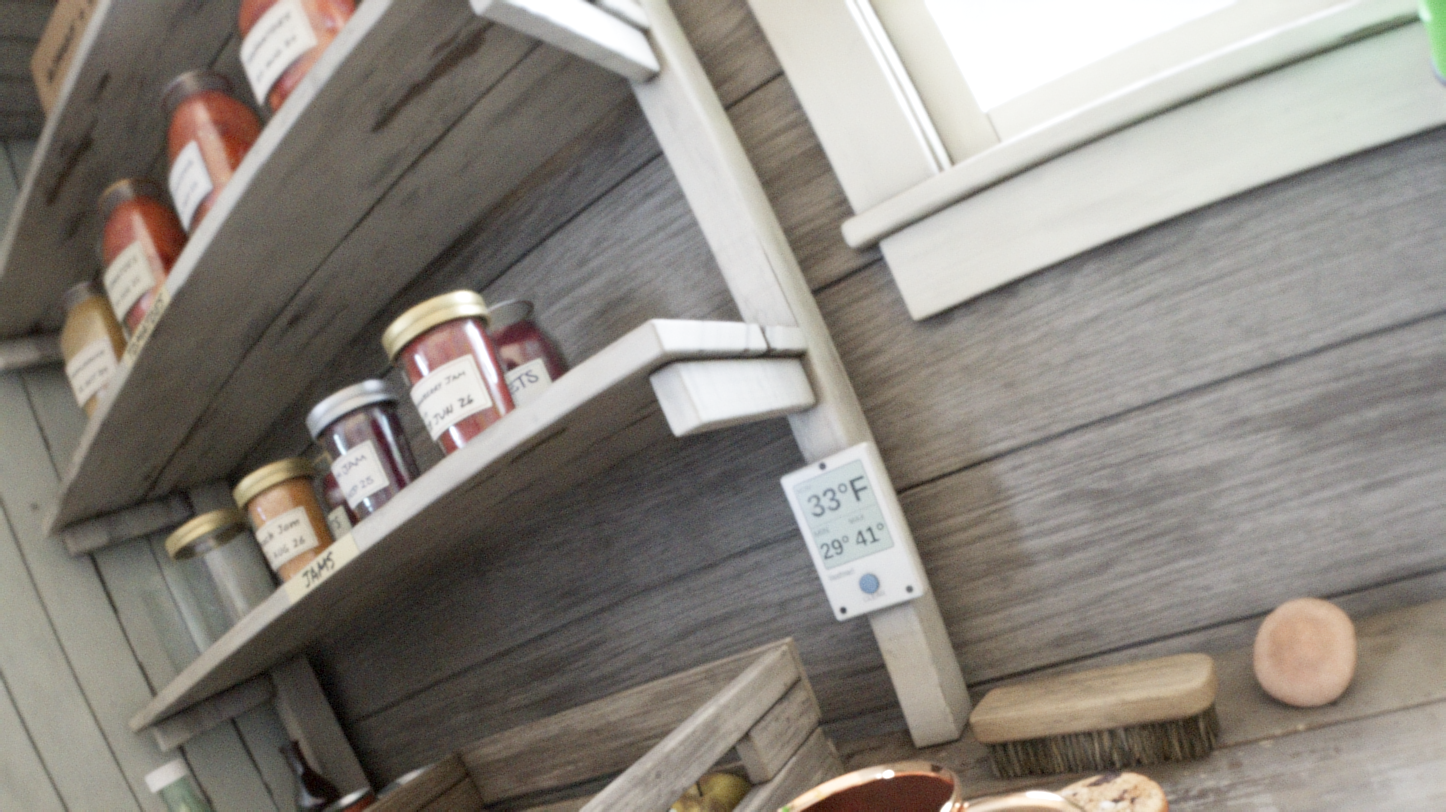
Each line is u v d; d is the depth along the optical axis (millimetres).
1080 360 518
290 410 937
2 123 776
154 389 656
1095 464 546
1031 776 493
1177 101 386
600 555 804
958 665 672
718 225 514
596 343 702
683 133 492
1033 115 500
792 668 523
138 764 919
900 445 615
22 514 830
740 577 740
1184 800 383
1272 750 380
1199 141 397
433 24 375
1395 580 466
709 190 505
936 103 529
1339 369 426
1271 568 508
